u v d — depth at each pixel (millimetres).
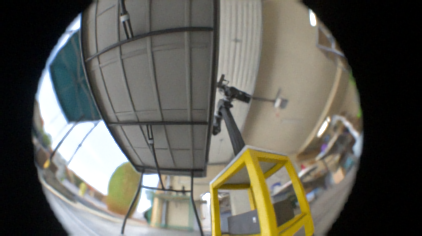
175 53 374
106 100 493
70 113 1985
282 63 1843
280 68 1944
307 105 2538
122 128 642
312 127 3229
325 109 2399
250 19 1045
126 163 3920
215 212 439
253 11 910
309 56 1437
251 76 1816
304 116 2865
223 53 1553
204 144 738
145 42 326
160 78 446
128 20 210
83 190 2216
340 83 1408
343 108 1876
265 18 1160
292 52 1562
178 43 343
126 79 430
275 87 2316
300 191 269
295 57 1626
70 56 911
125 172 3431
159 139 708
